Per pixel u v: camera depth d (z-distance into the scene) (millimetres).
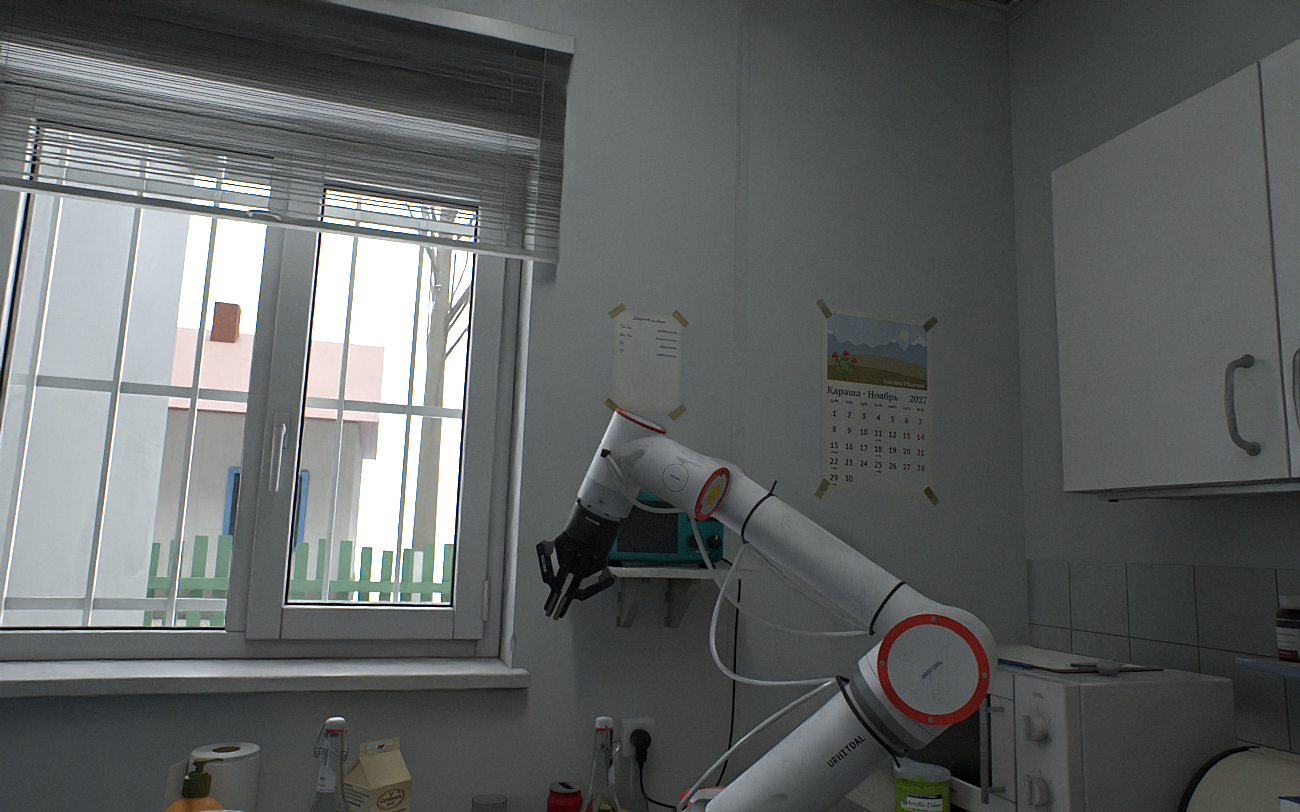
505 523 1758
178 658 1535
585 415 1688
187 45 1535
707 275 1815
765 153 1902
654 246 1784
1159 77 1734
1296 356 1098
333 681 1431
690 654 1694
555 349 1686
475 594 1698
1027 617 1968
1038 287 2017
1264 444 1169
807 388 1858
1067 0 1996
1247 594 1474
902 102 2046
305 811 1436
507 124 1714
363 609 1627
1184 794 1285
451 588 1719
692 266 1806
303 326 1658
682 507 1120
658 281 1776
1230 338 1228
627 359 1728
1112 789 1278
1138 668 1455
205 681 1370
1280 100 1187
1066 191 1555
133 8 1509
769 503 1171
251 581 1570
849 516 1850
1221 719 1365
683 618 1699
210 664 1490
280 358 1637
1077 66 1950
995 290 2063
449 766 1520
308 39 1607
